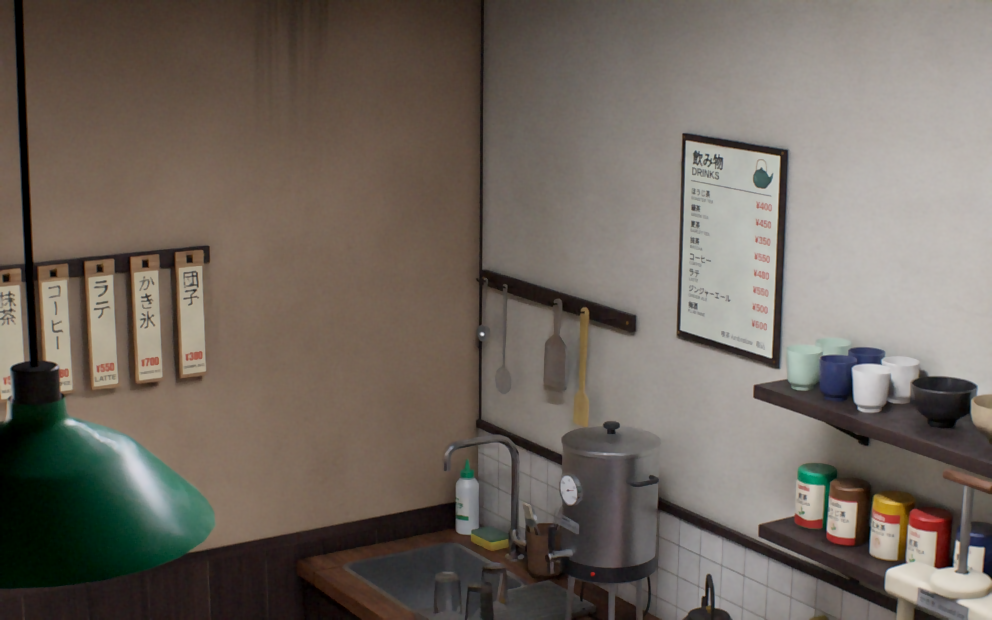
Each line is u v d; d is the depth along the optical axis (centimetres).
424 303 438.0
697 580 381.2
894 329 322.9
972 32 298.1
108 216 386.9
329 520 434.5
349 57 413.0
